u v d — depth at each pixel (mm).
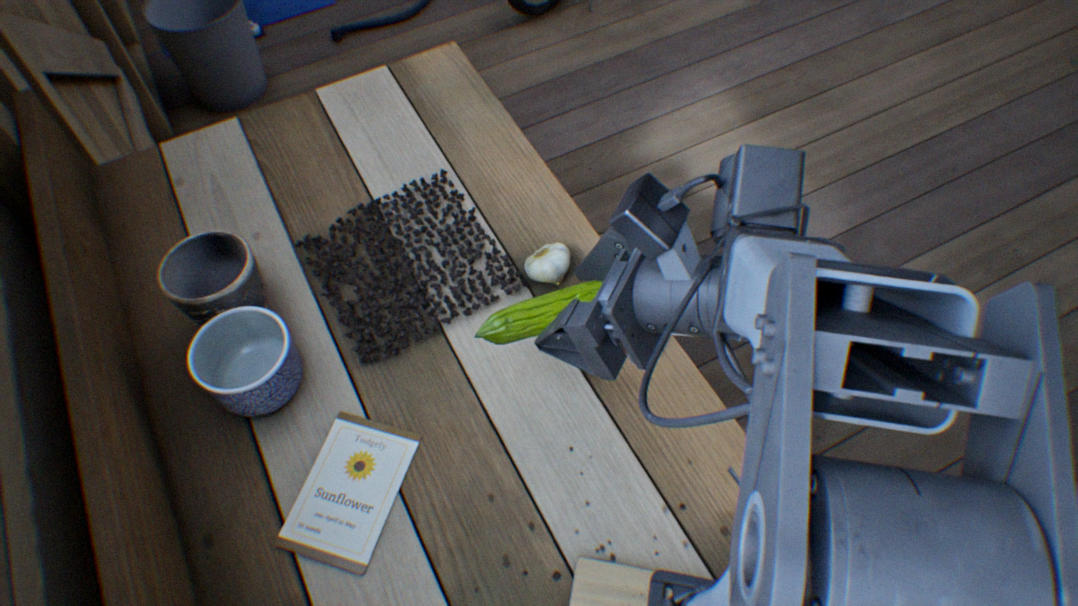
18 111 752
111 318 699
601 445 660
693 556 604
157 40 2360
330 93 934
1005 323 231
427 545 615
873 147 2011
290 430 676
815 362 223
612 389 691
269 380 638
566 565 604
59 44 1257
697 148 2026
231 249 712
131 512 541
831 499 201
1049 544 194
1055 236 1825
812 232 1852
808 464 202
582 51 2271
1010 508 201
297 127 901
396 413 683
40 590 515
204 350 670
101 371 609
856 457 1521
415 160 864
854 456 1522
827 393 285
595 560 592
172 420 685
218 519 632
